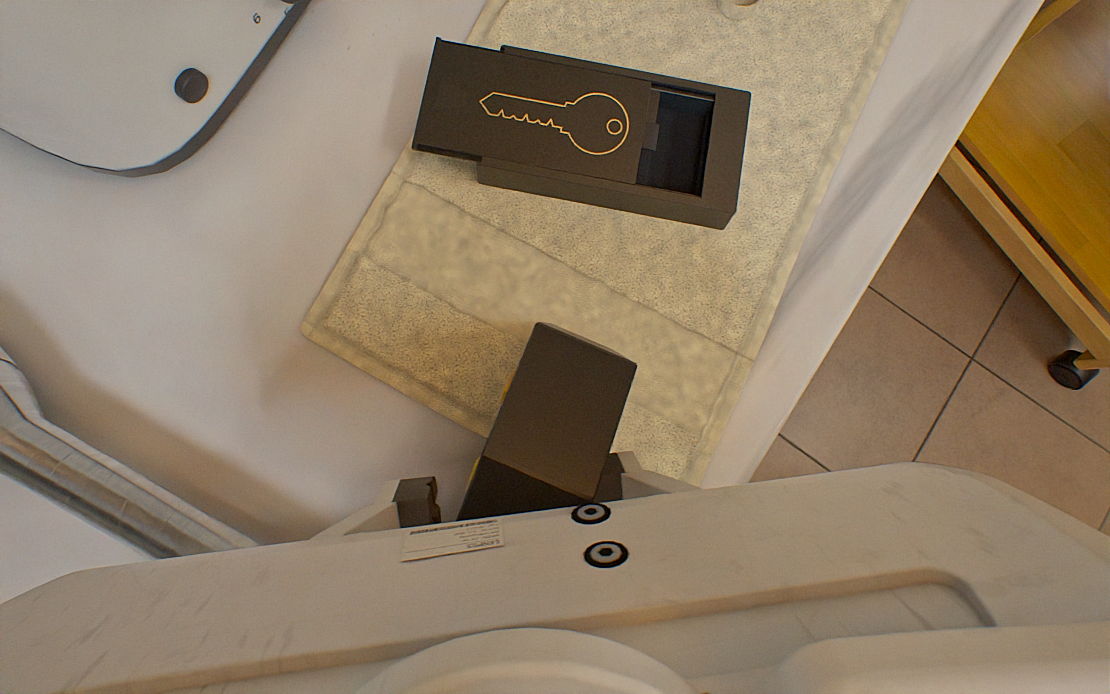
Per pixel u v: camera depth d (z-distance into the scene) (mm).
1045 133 1064
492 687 70
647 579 106
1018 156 1057
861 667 69
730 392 270
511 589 107
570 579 108
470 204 281
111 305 272
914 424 1169
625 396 166
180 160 274
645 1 299
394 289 274
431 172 283
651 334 274
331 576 116
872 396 1176
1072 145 1062
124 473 229
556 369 167
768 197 285
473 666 71
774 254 281
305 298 275
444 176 283
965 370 1190
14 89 205
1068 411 1180
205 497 261
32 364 268
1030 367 1192
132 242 277
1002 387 1184
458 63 270
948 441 1166
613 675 72
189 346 270
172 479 261
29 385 246
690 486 154
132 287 274
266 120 288
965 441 1167
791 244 282
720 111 269
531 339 169
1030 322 1206
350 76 292
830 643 73
